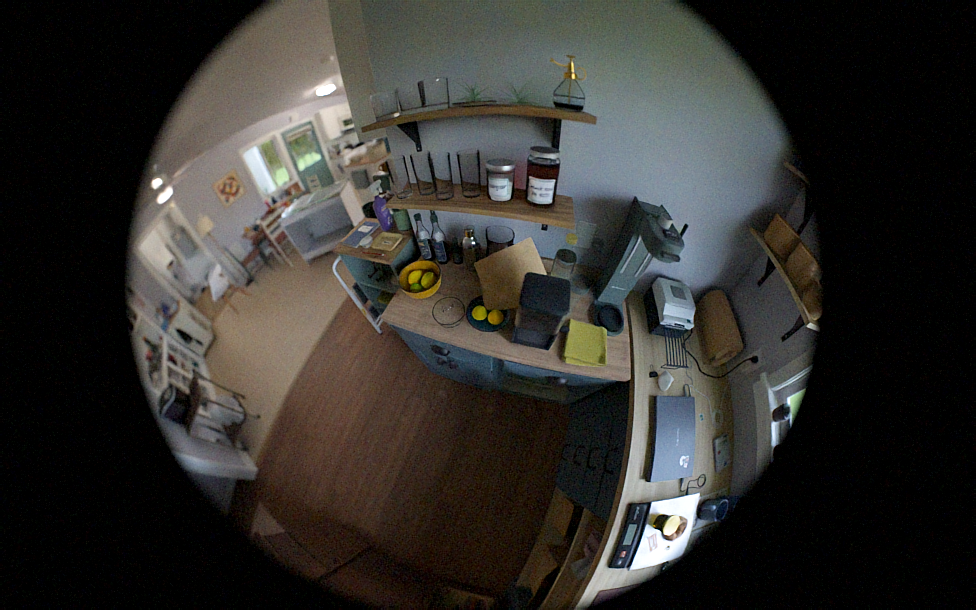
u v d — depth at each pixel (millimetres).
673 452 332
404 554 536
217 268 1578
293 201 2253
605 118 405
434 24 307
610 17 175
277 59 569
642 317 718
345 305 1988
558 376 703
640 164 453
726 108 174
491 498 860
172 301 1038
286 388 1341
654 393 507
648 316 695
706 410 388
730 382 406
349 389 1397
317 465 927
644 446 398
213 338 1594
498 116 512
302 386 1376
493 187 575
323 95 2595
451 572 452
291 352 1605
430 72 439
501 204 608
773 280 273
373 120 721
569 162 550
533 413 1239
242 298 2197
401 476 966
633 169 475
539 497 828
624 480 344
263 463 790
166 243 1333
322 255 2638
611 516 280
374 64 425
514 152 588
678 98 253
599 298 743
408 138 644
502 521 737
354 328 1795
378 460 1033
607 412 687
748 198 286
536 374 748
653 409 471
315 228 2674
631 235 514
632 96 322
